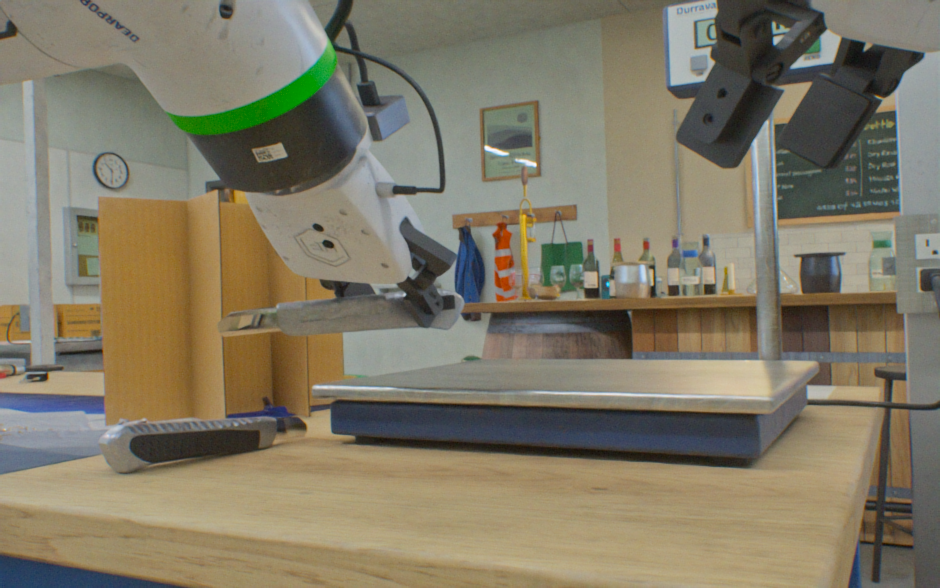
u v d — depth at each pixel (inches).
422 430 25.56
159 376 33.59
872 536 114.70
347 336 267.88
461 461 23.54
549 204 236.21
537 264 238.04
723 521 16.47
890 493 113.56
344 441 27.63
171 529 17.65
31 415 36.93
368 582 15.41
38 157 129.45
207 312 32.82
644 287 129.29
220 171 19.72
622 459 23.20
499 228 239.60
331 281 24.86
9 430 31.85
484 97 245.09
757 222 32.58
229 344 35.31
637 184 224.75
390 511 17.99
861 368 115.12
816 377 117.72
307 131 18.71
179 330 34.11
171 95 17.69
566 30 233.42
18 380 58.00
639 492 19.15
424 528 16.54
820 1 11.57
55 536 19.31
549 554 14.61
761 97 12.84
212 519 17.70
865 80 14.53
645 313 128.66
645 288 129.43
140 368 33.17
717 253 215.07
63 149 254.32
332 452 25.57
